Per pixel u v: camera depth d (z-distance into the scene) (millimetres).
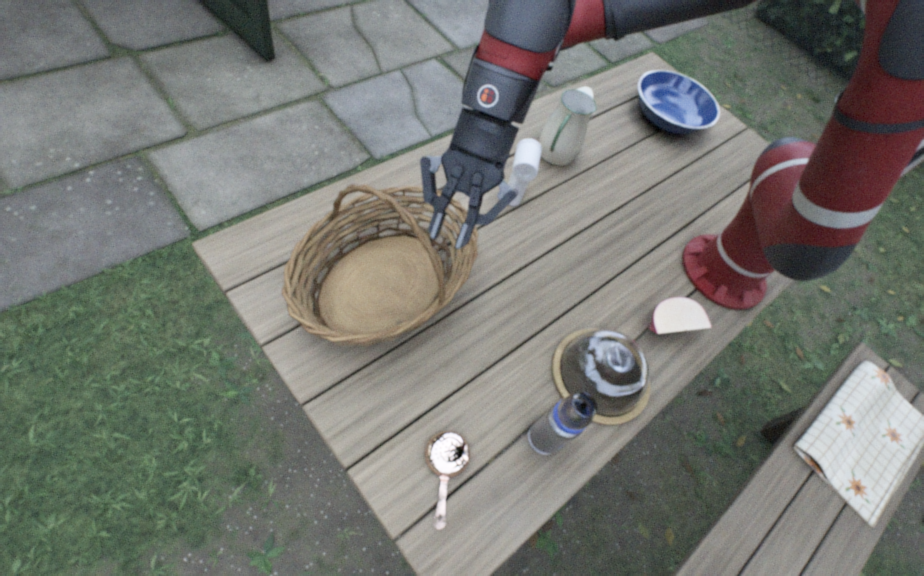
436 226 682
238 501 1425
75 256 1698
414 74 2521
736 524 1211
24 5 2243
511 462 881
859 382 1474
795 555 1201
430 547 788
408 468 842
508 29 555
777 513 1245
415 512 810
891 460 1383
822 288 2306
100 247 1732
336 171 2102
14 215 1732
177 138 2039
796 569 1184
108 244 1743
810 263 794
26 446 1396
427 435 877
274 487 1461
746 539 1197
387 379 914
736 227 1080
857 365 1538
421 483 834
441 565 778
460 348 974
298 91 2303
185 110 2118
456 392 930
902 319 2303
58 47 2156
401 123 2324
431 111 2406
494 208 656
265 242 1010
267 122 2169
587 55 2908
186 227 1838
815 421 1388
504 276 1080
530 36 555
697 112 1493
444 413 902
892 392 1497
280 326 926
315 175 2069
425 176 663
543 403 949
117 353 1567
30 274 1638
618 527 1591
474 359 968
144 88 2132
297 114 2226
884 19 535
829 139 650
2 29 2147
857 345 1590
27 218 1735
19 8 2228
